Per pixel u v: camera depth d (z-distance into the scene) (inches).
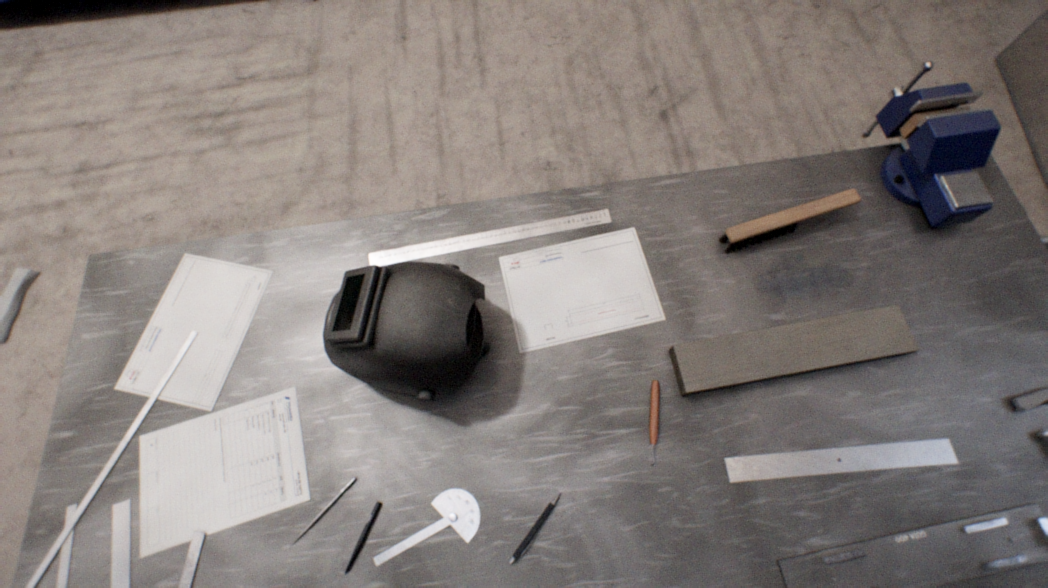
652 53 96.77
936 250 40.75
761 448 35.66
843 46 95.56
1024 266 39.95
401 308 31.05
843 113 89.84
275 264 42.60
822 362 36.19
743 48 96.37
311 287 41.68
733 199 43.22
